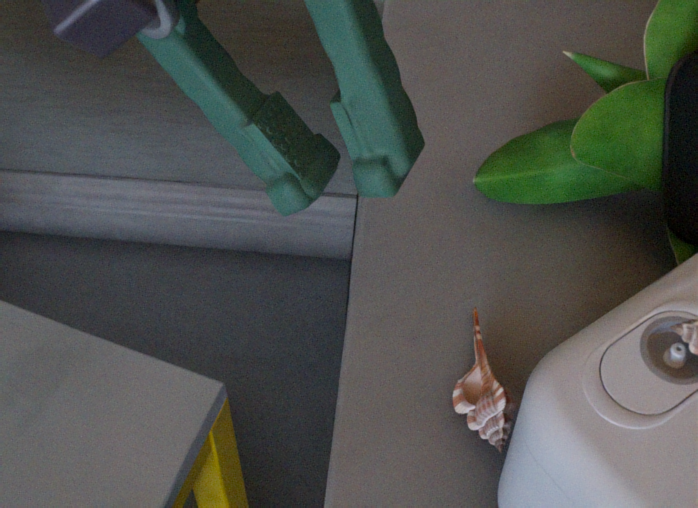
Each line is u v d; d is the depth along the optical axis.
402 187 0.591
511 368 0.530
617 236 0.573
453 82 0.633
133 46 1.376
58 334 0.712
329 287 1.643
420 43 0.651
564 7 0.669
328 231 1.620
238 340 1.593
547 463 0.400
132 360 0.702
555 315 0.547
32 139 1.542
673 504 0.376
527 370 0.530
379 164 0.413
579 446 0.390
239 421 1.522
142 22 0.322
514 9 0.667
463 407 0.507
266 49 1.360
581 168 0.554
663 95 0.517
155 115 1.478
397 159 0.416
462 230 0.575
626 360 0.408
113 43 0.325
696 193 0.491
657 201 0.586
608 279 0.558
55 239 1.692
